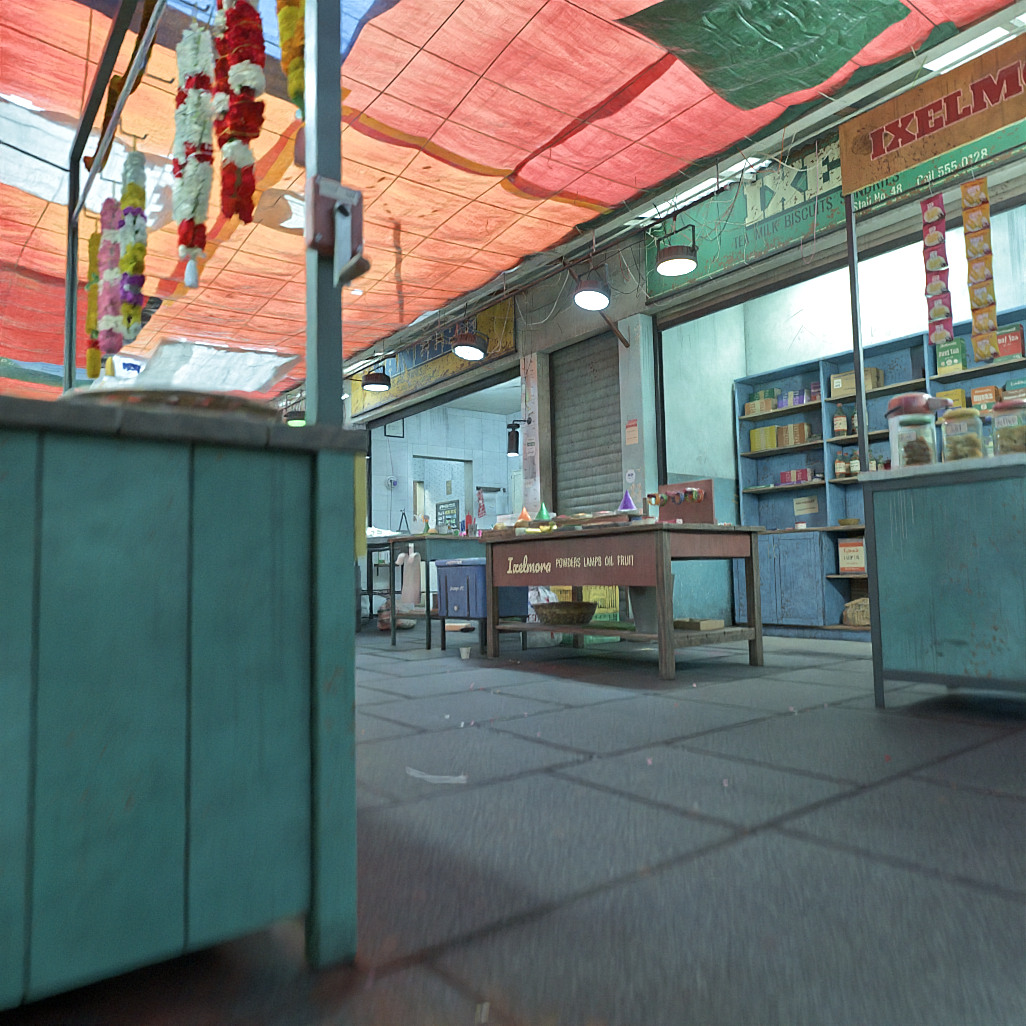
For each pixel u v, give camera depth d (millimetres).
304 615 1023
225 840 940
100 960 849
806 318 5940
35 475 844
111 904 859
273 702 989
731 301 5138
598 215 4750
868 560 2785
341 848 1013
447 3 2845
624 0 2882
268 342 6881
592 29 3029
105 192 3996
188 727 927
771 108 3678
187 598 934
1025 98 2410
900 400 2849
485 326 7094
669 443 5693
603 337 6116
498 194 4333
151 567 911
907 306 5324
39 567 840
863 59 3314
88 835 850
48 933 821
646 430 5544
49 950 820
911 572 2666
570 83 3348
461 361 7400
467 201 4424
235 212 1584
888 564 2731
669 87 3401
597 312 5943
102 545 880
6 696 813
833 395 5500
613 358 6020
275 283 5422
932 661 2602
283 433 1001
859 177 2838
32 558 836
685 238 5222
